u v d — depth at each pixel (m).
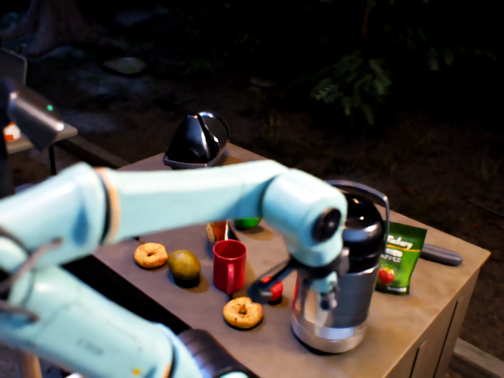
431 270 1.398
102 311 0.561
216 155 1.702
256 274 1.340
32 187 2.385
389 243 1.252
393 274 1.270
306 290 1.069
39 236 0.470
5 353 2.291
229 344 1.122
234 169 0.647
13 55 2.644
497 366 2.244
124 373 0.604
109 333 0.567
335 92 3.935
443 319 1.375
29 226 0.464
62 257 0.495
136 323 0.616
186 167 1.613
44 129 0.686
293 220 0.606
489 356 2.293
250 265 1.372
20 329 0.490
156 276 1.310
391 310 1.248
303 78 4.501
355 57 4.338
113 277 1.337
